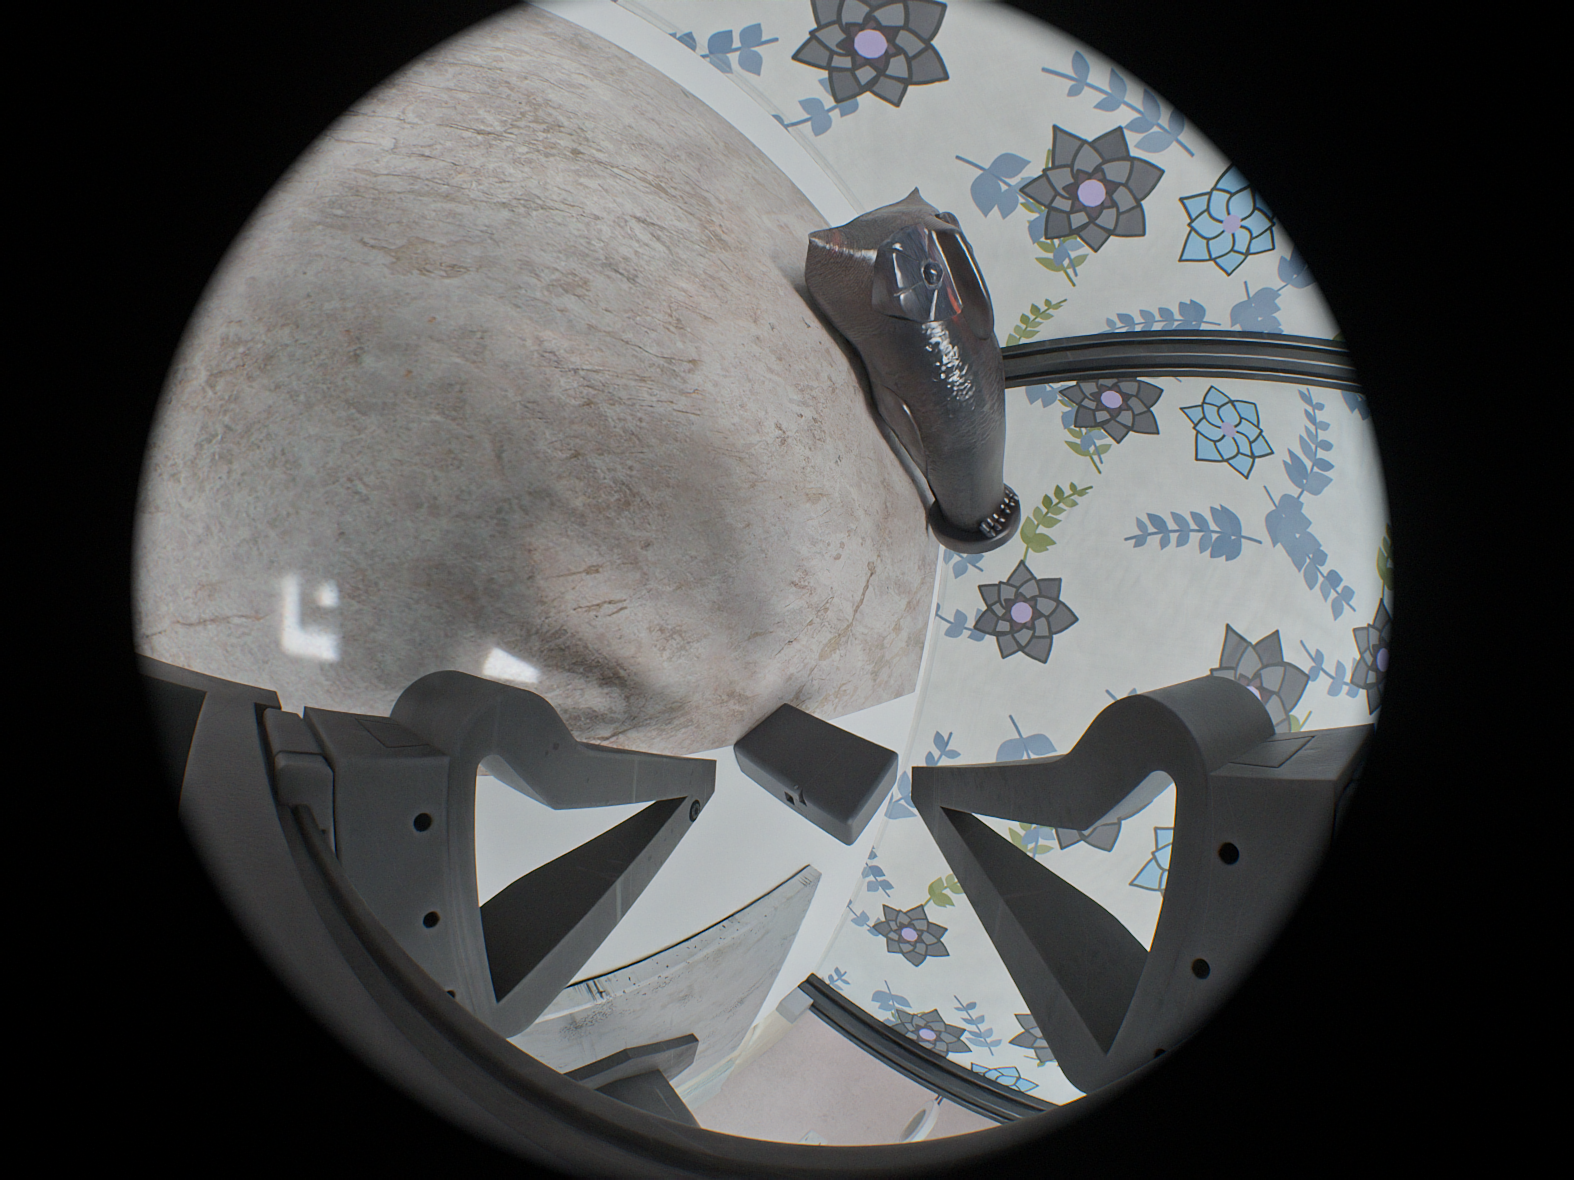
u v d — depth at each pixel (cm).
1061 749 20.9
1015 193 10.4
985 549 23.1
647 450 9.0
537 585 7.2
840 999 23.7
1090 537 22.5
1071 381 23.9
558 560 7.6
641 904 9.8
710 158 7.9
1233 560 11.1
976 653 29.3
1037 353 24.7
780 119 9.8
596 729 8.5
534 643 7.2
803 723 13.1
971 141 7.8
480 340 5.1
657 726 10.1
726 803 13.0
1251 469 9.0
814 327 14.0
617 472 8.4
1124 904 10.3
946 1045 12.2
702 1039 11.3
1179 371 13.5
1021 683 25.3
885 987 21.8
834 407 15.7
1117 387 19.9
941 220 8.2
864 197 15.9
